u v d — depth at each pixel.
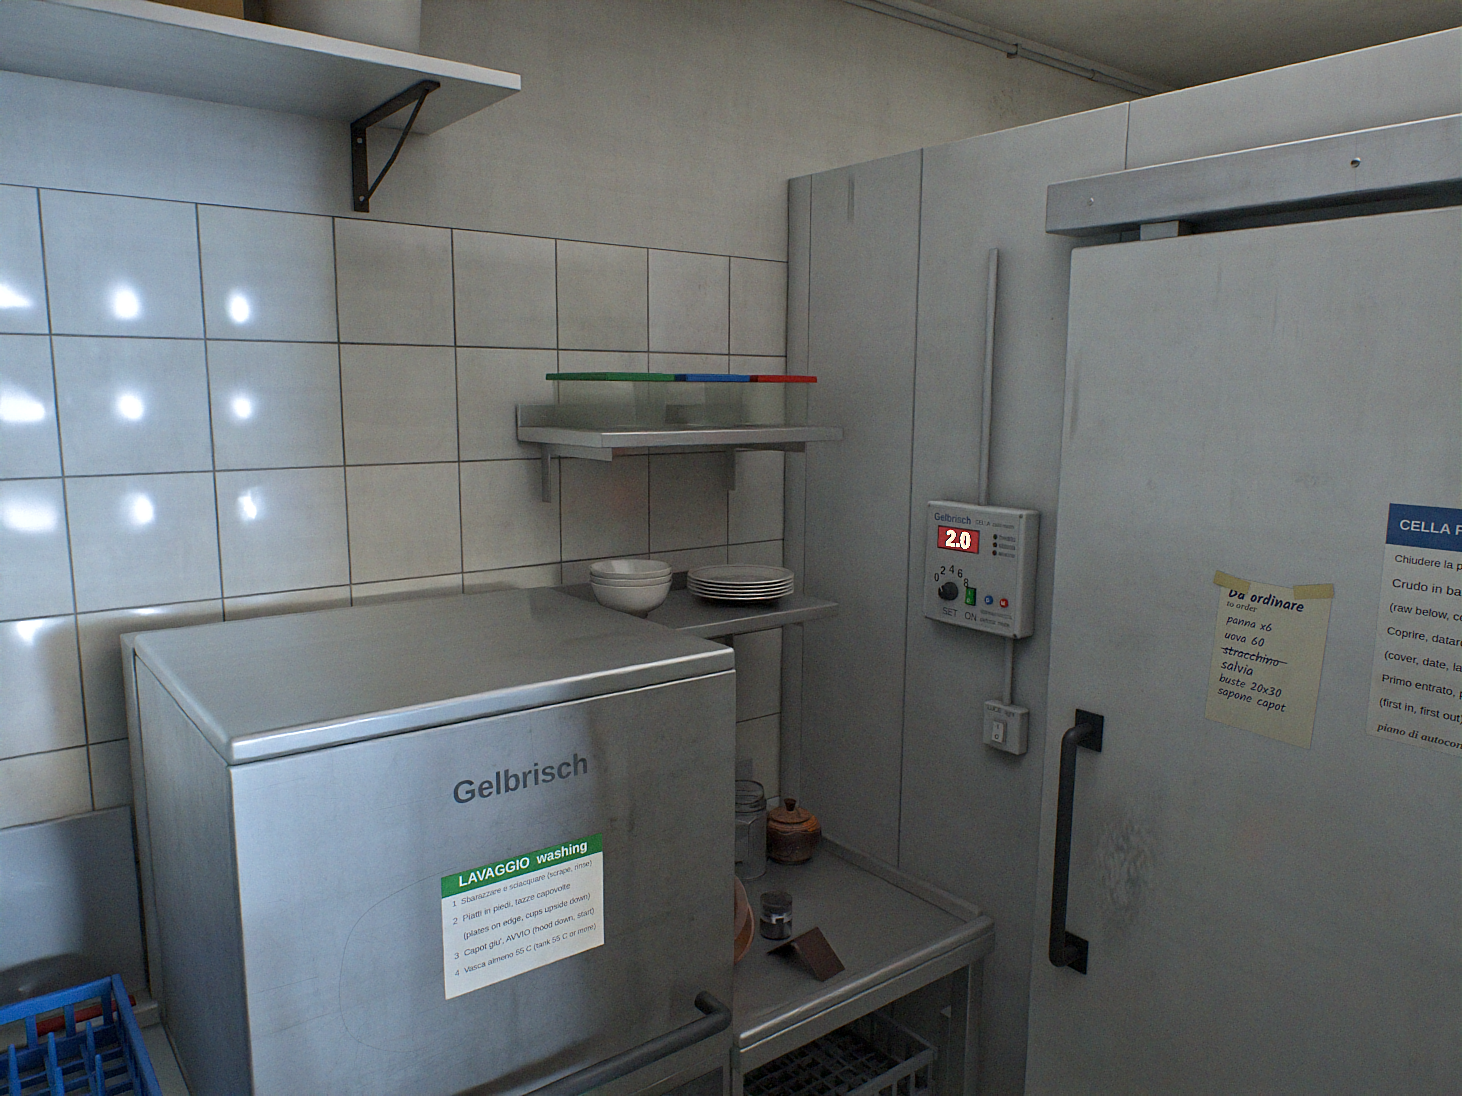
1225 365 1.453
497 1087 1.273
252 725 1.074
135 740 1.517
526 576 1.980
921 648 2.049
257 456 1.665
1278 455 1.407
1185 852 1.566
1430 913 1.309
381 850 1.144
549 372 1.955
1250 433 1.434
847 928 1.850
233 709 1.127
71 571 1.531
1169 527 1.541
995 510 1.823
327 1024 1.132
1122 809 1.645
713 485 2.219
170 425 1.585
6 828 1.513
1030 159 1.755
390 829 1.148
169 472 1.593
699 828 1.414
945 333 1.932
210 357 1.605
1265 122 1.450
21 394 1.466
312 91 1.502
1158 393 1.535
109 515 1.550
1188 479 1.511
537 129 1.879
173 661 1.319
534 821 1.257
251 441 1.656
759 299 2.230
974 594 1.871
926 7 2.414
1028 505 1.821
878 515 2.109
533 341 1.928
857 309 2.104
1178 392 1.511
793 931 1.838
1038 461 1.796
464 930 1.218
